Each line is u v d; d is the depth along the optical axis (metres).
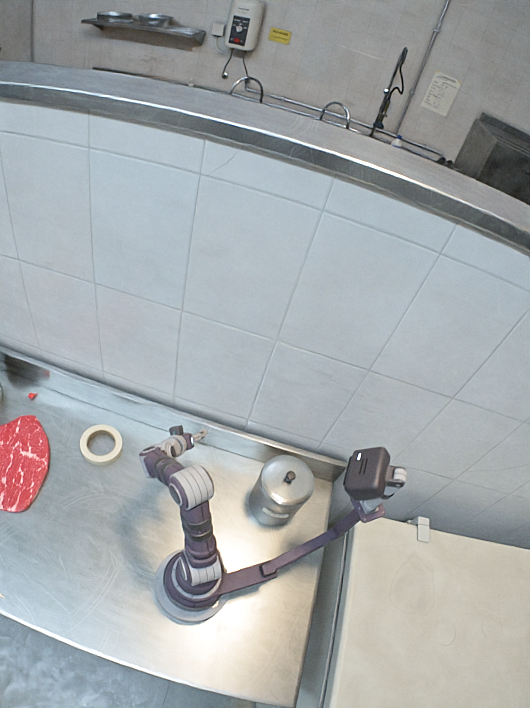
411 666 0.836
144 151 0.603
